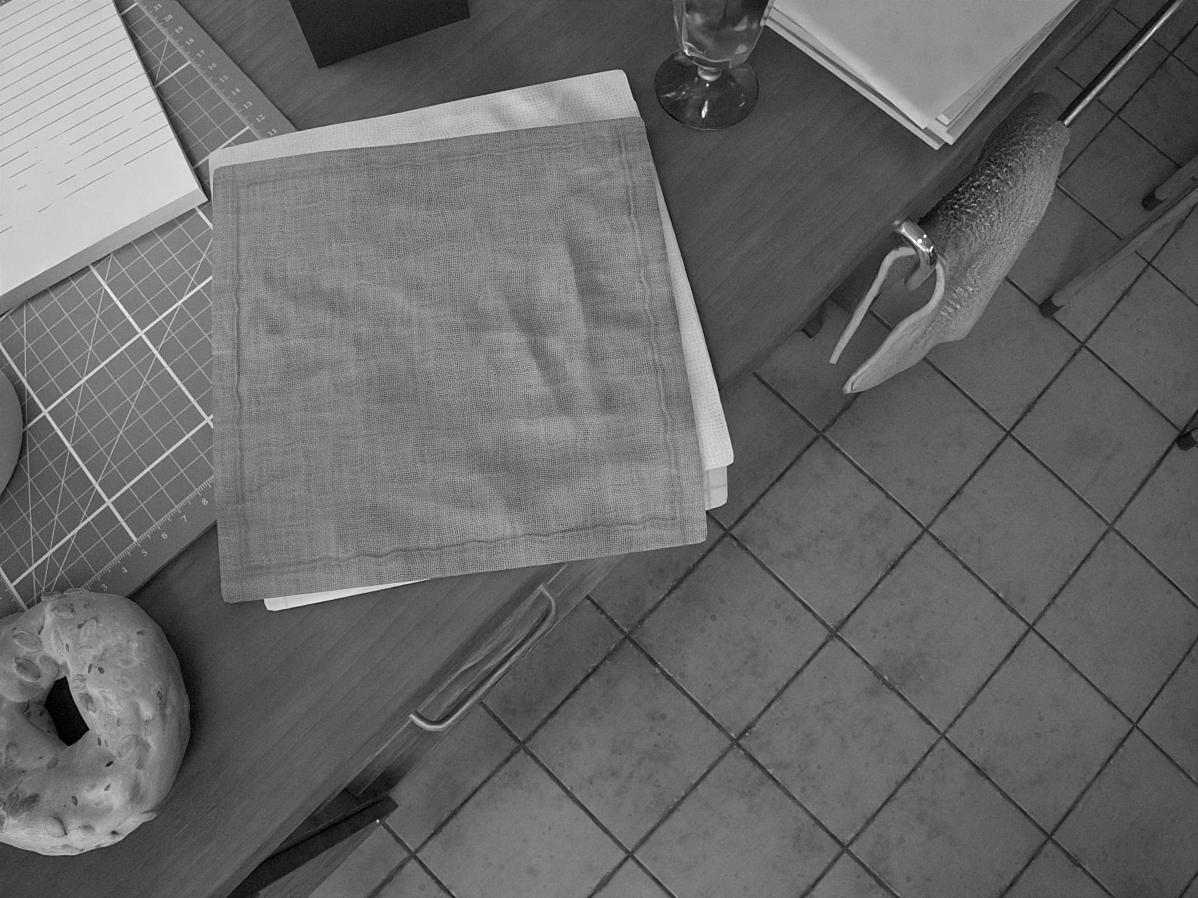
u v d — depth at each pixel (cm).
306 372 33.1
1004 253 50.5
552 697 113.8
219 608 31.5
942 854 109.1
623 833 109.6
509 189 35.5
